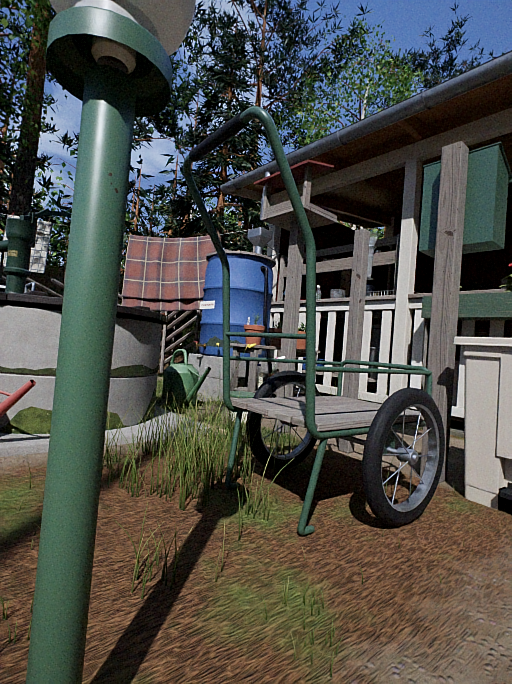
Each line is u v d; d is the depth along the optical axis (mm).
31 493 969
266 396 1256
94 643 514
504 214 1393
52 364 1416
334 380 3966
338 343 4490
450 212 1364
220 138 847
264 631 561
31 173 6772
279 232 3833
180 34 380
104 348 345
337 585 688
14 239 1833
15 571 653
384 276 5248
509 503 1182
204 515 925
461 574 758
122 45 348
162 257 3747
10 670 463
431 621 613
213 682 470
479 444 1165
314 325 825
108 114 340
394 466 1487
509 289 2134
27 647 499
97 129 338
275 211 1939
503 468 1138
